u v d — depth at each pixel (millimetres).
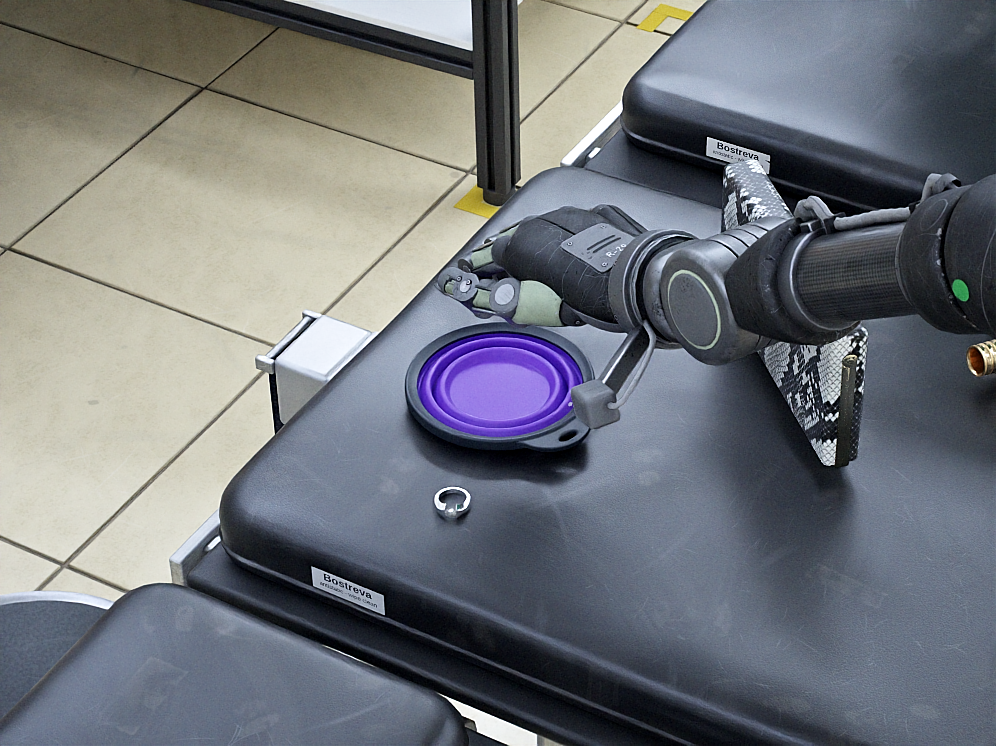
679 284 1295
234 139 3308
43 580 2665
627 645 1388
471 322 1616
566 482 1490
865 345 1432
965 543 1442
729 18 1894
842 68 1835
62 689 1370
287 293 3045
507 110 3087
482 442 1500
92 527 2728
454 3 3113
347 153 3276
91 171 3258
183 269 3088
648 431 1525
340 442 1524
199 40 3502
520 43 3476
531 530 1458
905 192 1738
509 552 1445
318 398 1559
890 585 1420
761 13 1899
